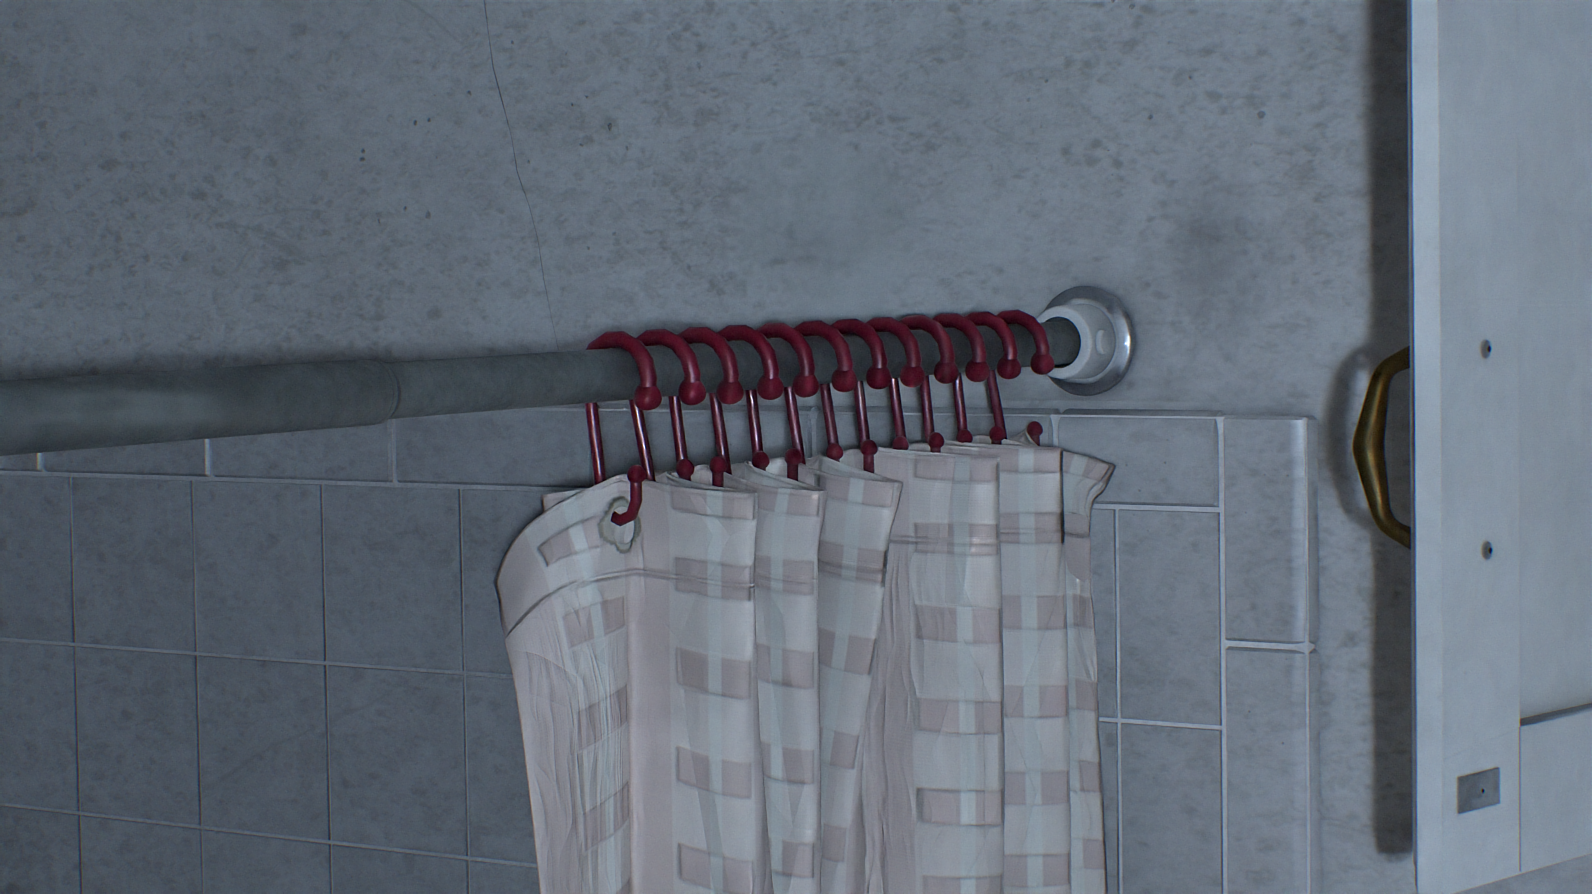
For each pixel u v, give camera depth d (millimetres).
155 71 2095
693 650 1393
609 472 1893
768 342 1460
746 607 1373
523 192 1931
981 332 1622
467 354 1961
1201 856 1689
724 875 1396
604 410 1895
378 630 1999
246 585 2060
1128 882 1714
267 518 2047
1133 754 1709
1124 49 1701
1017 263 1744
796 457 1489
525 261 1932
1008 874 1586
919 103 1773
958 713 1530
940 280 1771
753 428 1501
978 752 1531
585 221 1906
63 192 2148
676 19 1862
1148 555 1697
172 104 2088
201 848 2097
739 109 1840
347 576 2011
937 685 1532
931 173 1771
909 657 1537
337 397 1238
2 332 2188
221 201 2068
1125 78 1702
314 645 2030
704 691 1391
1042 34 1728
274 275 2046
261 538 2051
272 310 2049
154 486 2102
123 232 2119
